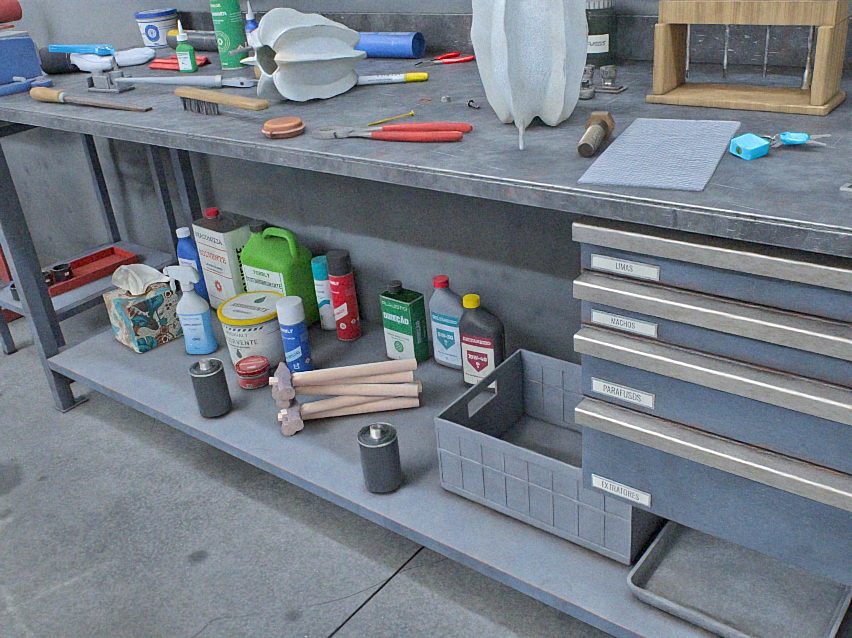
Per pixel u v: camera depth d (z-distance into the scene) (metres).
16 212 2.282
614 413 1.127
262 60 1.485
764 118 1.155
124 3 2.489
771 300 0.940
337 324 2.229
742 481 1.063
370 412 1.918
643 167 1.005
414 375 2.047
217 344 2.260
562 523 1.478
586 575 1.415
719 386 0.992
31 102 1.745
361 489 1.673
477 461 1.551
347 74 1.547
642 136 1.121
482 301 2.095
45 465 2.152
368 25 1.940
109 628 1.637
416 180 1.112
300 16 1.477
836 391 0.929
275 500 1.943
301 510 1.903
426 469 1.712
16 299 2.558
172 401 2.039
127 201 2.939
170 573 1.759
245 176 2.473
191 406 2.011
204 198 2.646
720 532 1.118
